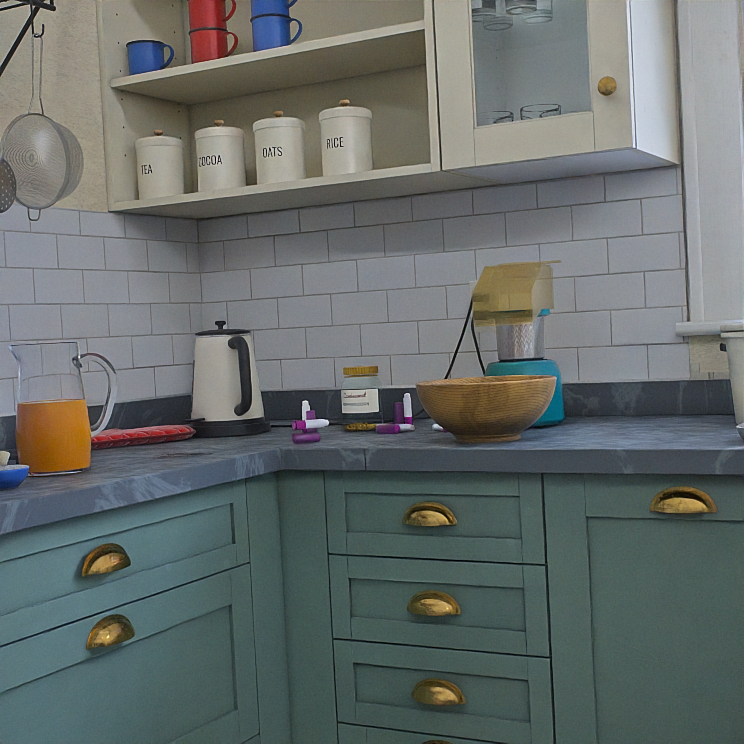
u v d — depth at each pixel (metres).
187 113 2.971
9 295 2.453
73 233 2.622
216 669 2.063
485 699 2.059
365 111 2.485
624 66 2.143
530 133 2.235
